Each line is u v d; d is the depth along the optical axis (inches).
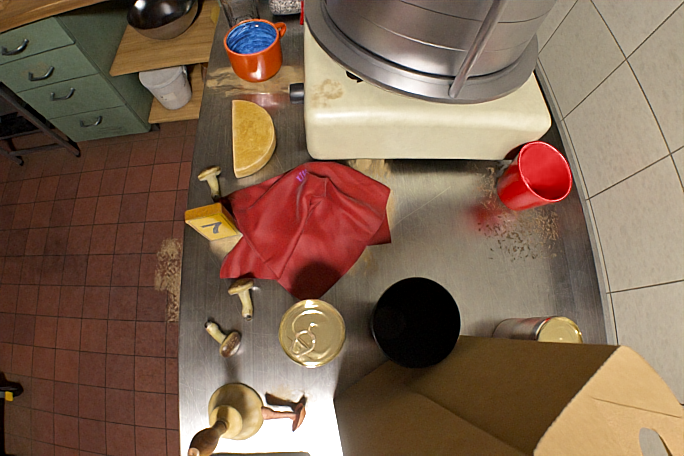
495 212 18.97
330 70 15.38
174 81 48.51
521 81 13.89
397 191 19.28
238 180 19.44
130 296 50.10
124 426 44.06
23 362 46.11
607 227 15.32
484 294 17.56
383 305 17.17
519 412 5.45
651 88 11.40
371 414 10.71
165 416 44.84
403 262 18.08
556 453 10.34
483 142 16.67
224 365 16.45
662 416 4.99
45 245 52.43
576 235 17.19
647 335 12.36
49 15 27.17
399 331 16.90
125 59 41.68
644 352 12.43
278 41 19.31
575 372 5.17
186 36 42.66
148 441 43.56
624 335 13.86
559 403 4.75
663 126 11.10
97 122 47.93
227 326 17.04
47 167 57.23
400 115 14.85
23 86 37.59
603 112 14.79
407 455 6.53
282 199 18.06
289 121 20.64
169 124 59.51
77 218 53.98
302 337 12.94
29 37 29.97
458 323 11.82
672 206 11.07
